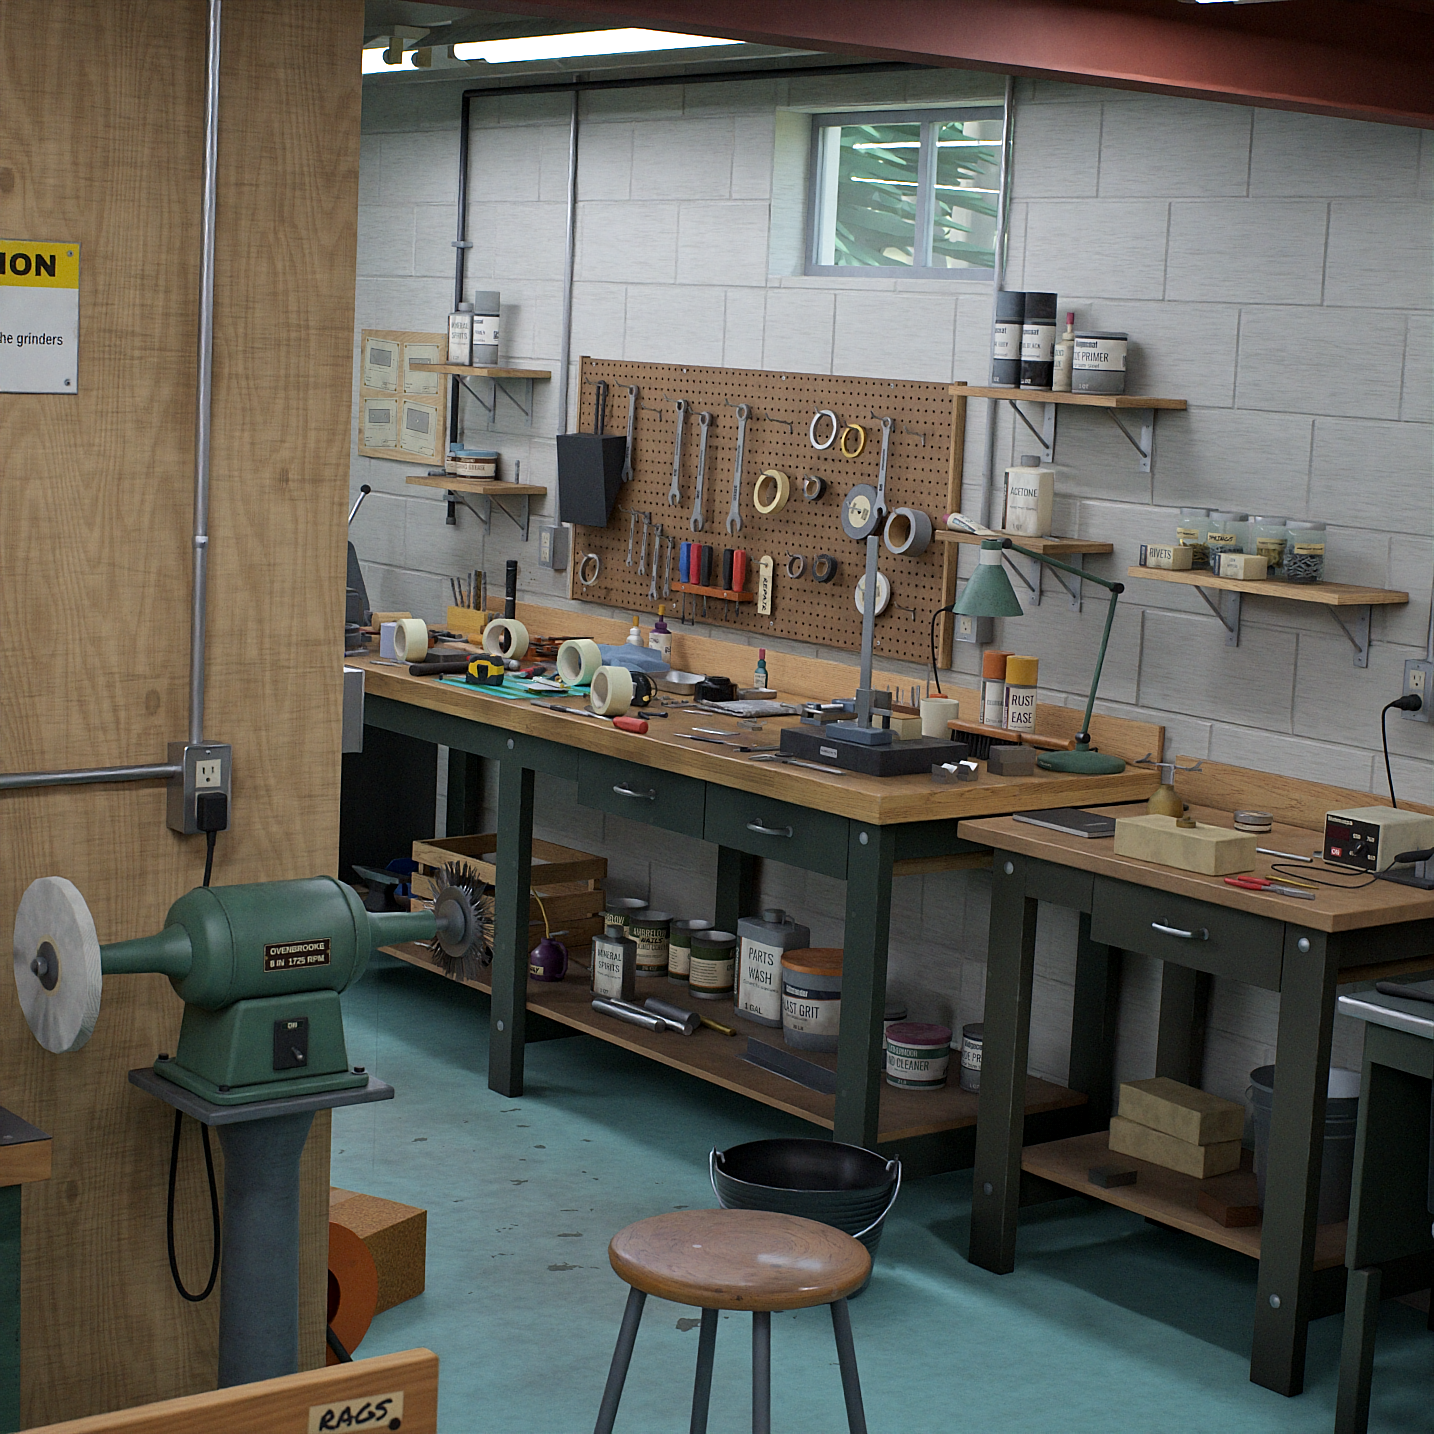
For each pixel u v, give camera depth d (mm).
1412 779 5133
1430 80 4847
